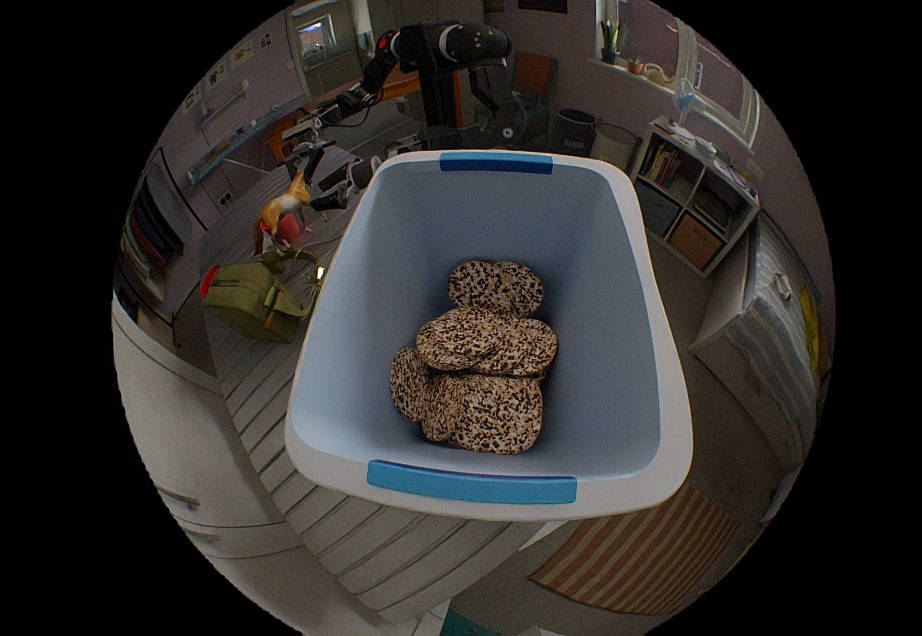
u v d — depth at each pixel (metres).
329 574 0.371
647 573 0.702
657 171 1.267
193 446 0.316
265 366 0.527
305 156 0.561
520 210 0.318
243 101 1.047
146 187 0.459
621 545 0.830
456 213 0.332
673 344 0.163
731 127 0.847
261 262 0.633
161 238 0.875
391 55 0.468
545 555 0.865
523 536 0.367
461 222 0.344
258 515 0.357
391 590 0.312
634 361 0.186
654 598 0.564
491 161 0.261
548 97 1.700
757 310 0.704
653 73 0.958
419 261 0.409
